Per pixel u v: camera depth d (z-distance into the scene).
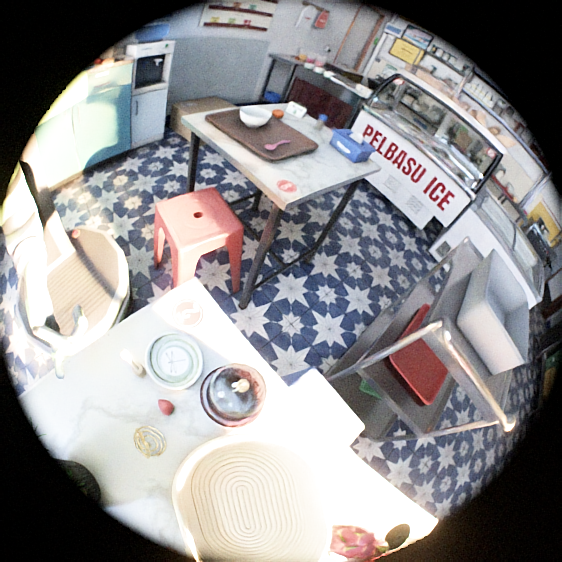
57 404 0.269
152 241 1.335
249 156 0.743
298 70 1.944
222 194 1.678
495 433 1.278
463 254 0.799
